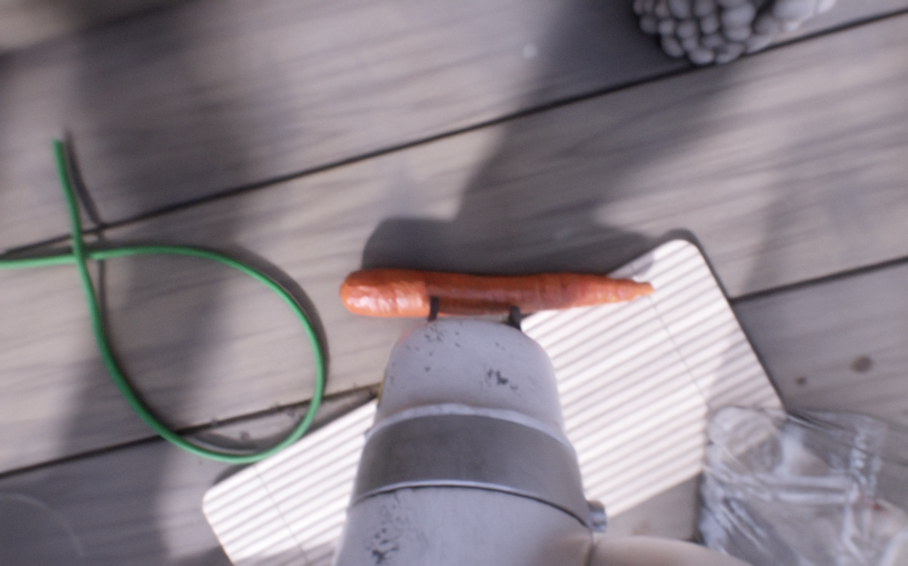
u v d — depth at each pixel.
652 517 0.228
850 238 0.216
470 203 0.224
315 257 0.229
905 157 0.213
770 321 0.220
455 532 0.089
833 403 0.221
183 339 0.235
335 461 0.228
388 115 0.224
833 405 0.221
